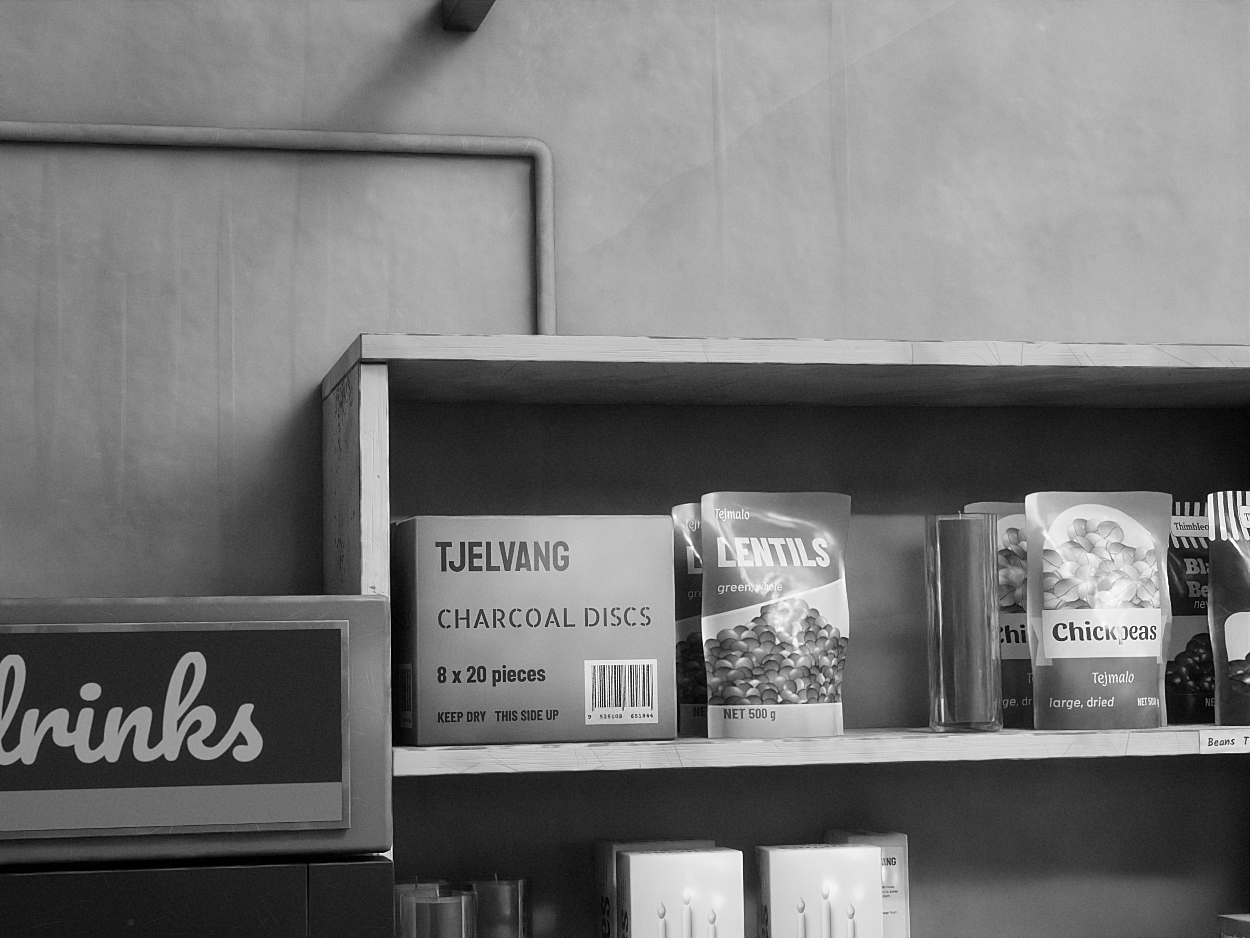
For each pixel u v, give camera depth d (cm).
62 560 196.8
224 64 203.2
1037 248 217.9
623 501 207.5
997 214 217.3
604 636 182.3
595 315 208.4
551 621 181.3
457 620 179.6
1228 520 196.9
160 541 198.7
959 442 214.6
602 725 181.6
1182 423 219.5
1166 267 220.5
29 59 199.7
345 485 184.5
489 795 202.8
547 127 208.9
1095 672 191.4
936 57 217.3
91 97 200.6
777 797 208.2
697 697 198.4
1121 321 219.1
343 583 185.8
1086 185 219.5
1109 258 219.3
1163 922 214.9
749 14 213.8
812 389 199.3
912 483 213.3
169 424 199.6
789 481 210.9
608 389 196.7
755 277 211.8
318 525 201.6
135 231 200.4
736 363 181.7
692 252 210.8
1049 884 212.9
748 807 207.6
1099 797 214.6
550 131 208.9
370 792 140.8
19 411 197.1
